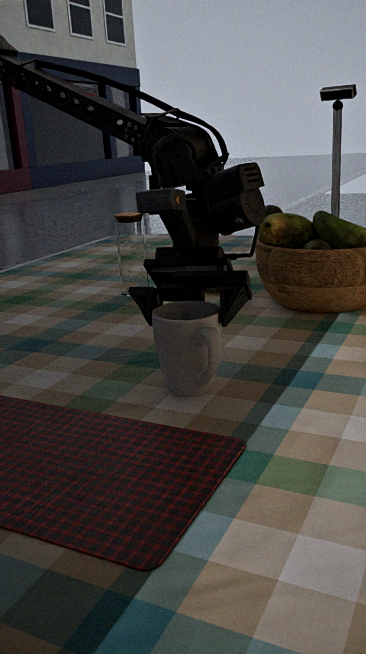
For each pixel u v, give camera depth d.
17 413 0.686
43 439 0.621
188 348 0.672
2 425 0.658
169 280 0.738
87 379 0.777
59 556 0.446
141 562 0.432
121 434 0.622
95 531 0.470
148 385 0.747
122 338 0.929
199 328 0.666
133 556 0.439
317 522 0.467
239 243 1.669
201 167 0.757
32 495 0.523
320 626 0.369
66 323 1.024
